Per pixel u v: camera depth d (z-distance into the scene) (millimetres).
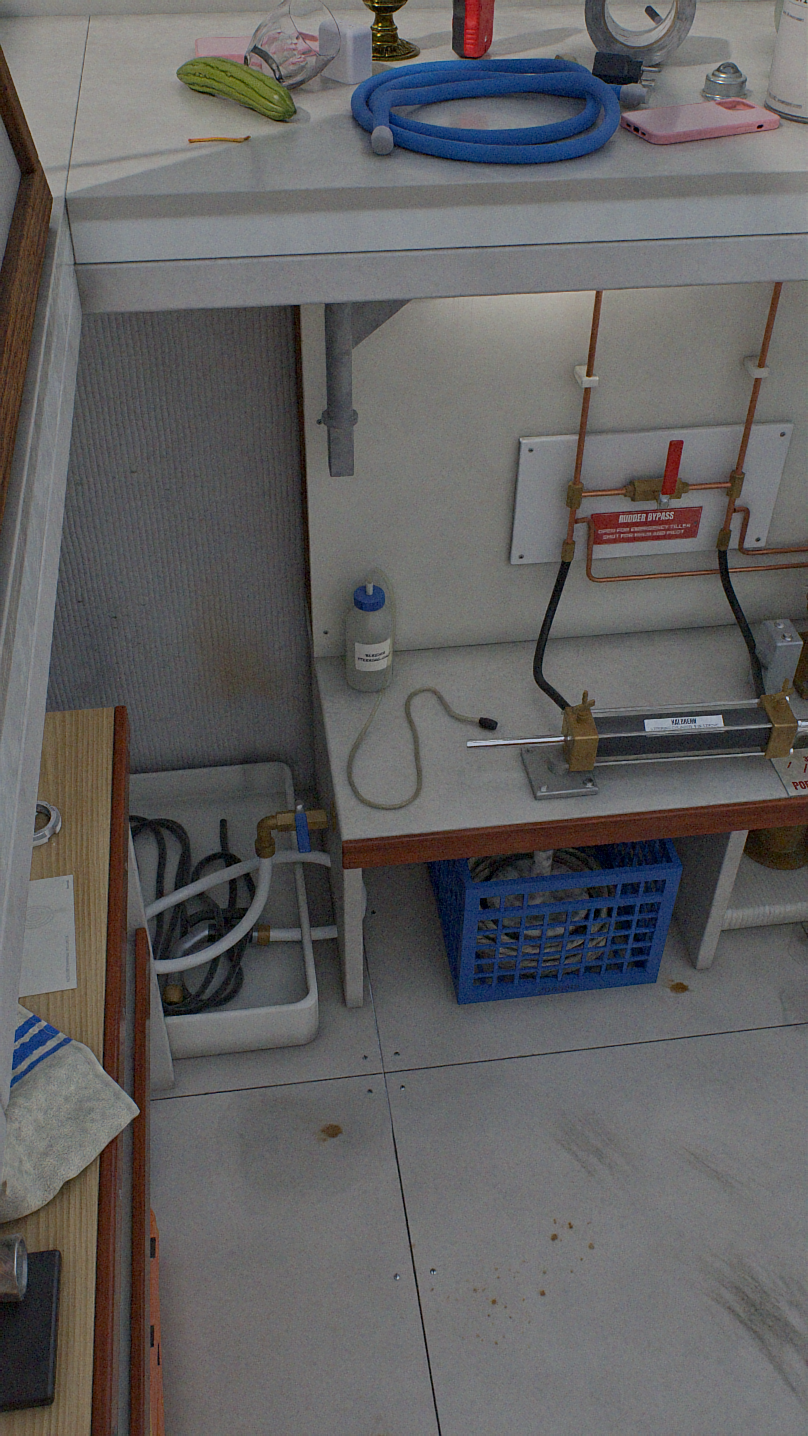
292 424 1933
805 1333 1689
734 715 1788
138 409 1882
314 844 2331
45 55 1455
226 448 1944
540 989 2078
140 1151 1453
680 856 2154
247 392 1889
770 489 1912
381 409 1749
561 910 1953
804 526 1984
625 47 1439
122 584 2077
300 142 1243
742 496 1913
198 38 1480
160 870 2215
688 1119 1923
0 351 798
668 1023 2052
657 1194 1833
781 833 2216
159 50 1477
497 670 2001
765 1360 1664
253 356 1853
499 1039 2025
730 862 1958
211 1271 1741
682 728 1773
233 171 1179
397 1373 1645
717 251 1245
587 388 1729
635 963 2134
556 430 1810
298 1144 1884
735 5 1673
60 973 1186
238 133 1260
